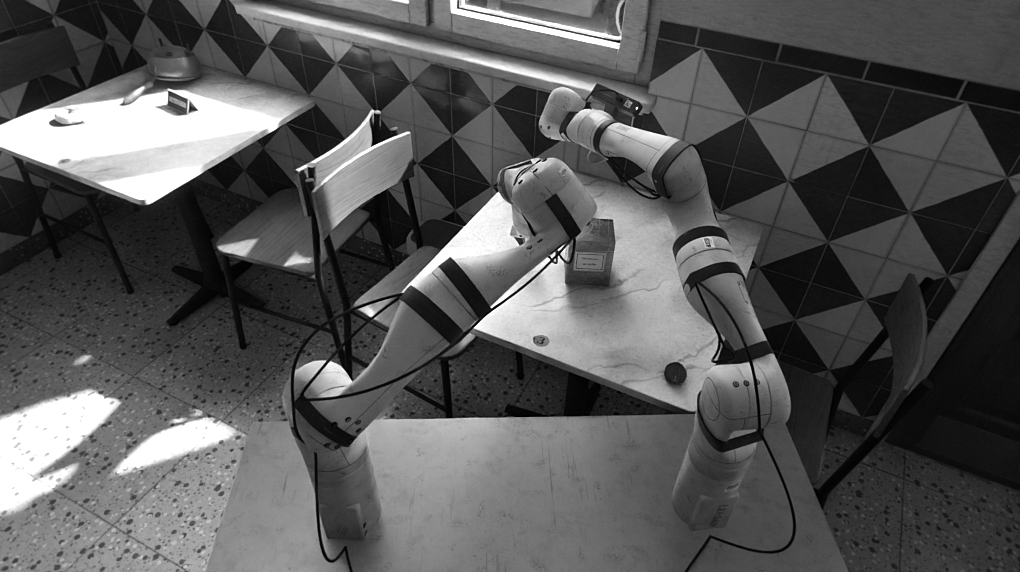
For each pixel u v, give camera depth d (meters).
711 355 1.378
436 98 2.110
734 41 1.601
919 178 1.595
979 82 1.426
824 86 1.570
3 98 2.387
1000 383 1.821
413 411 2.148
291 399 0.824
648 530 1.066
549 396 2.216
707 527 1.067
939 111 1.492
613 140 1.196
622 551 1.037
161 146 1.937
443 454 1.160
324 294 2.002
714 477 0.976
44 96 2.512
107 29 2.653
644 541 1.051
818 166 1.688
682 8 1.611
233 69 2.455
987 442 1.944
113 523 1.820
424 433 1.192
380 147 1.819
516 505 1.091
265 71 2.386
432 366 2.298
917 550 1.847
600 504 1.098
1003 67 1.390
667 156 1.105
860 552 1.836
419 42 1.994
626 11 1.688
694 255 1.014
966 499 1.976
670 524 1.075
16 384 2.172
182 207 2.269
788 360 2.094
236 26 2.319
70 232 2.776
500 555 1.025
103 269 2.622
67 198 2.718
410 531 1.049
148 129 2.010
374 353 2.335
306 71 2.295
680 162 1.092
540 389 2.238
